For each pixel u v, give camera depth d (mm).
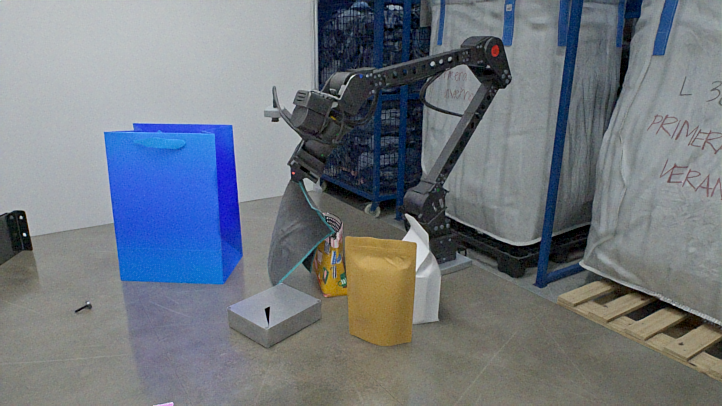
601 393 805
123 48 1446
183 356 892
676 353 2051
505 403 781
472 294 1127
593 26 2897
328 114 978
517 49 2825
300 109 974
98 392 795
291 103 1785
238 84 1661
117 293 1115
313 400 784
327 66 4364
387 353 907
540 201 3013
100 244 1388
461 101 3185
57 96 1387
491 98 1245
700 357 2055
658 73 2258
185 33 1529
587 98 2996
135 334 957
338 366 869
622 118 2415
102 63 1427
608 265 2556
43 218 1446
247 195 1783
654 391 810
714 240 2084
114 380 825
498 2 2883
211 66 1597
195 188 1106
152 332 965
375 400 786
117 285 1152
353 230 1514
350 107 987
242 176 1754
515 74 2856
